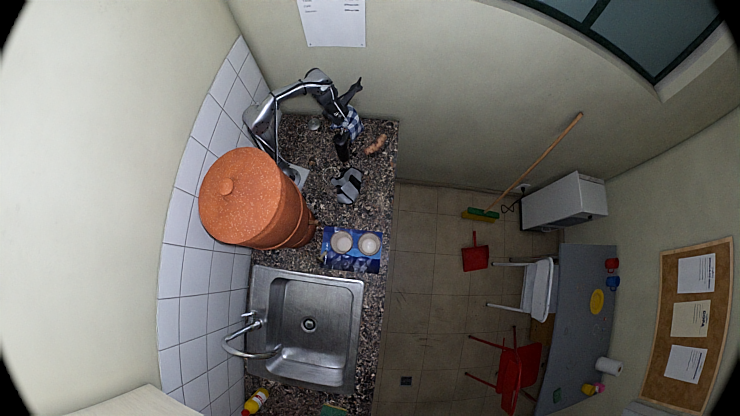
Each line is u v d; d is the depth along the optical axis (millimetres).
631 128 717
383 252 1000
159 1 269
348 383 856
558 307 1089
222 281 753
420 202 1994
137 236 378
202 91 547
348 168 1057
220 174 524
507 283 1825
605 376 890
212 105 603
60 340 116
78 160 203
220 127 670
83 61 153
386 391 1607
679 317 448
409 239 1920
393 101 1026
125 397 220
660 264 714
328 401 831
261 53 757
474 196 2011
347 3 553
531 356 1256
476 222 1956
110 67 224
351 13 590
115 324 276
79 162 206
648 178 887
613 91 583
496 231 1937
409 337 1728
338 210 1042
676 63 296
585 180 1216
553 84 699
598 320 1046
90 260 237
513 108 913
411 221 1955
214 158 666
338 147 951
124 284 325
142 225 395
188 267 565
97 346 207
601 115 743
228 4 513
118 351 262
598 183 1217
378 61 796
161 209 460
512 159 1374
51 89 104
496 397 1555
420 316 1770
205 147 611
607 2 326
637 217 986
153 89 364
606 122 770
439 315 1770
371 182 1073
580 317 1062
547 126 965
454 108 1008
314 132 1134
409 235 1927
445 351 1693
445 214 1971
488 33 583
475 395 1574
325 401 831
